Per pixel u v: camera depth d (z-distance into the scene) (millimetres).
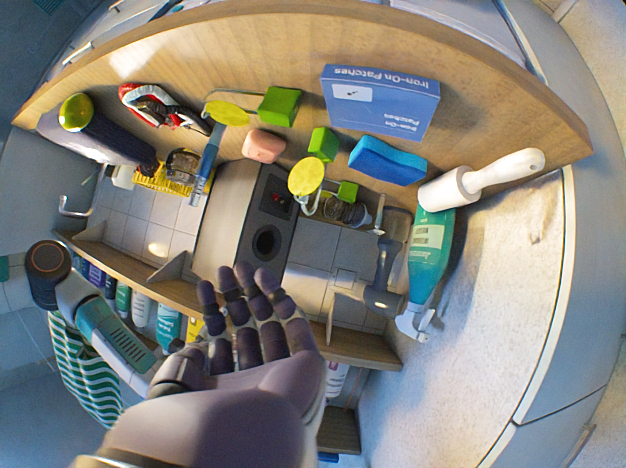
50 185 504
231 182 469
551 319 132
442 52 105
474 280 304
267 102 198
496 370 187
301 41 135
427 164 285
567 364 108
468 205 366
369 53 133
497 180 189
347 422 577
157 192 761
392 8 102
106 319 231
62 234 568
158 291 517
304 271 708
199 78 195
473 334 264
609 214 113
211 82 204
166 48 139
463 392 229
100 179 654
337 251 707
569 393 102
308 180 264
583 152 96
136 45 124
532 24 141
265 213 449
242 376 97
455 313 332
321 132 270
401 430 331
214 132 264
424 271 358
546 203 168
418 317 367
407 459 255
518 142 153
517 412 121
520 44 157
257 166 421
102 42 186
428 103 144
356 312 690
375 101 166
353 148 310
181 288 618
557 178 148
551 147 126
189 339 581
